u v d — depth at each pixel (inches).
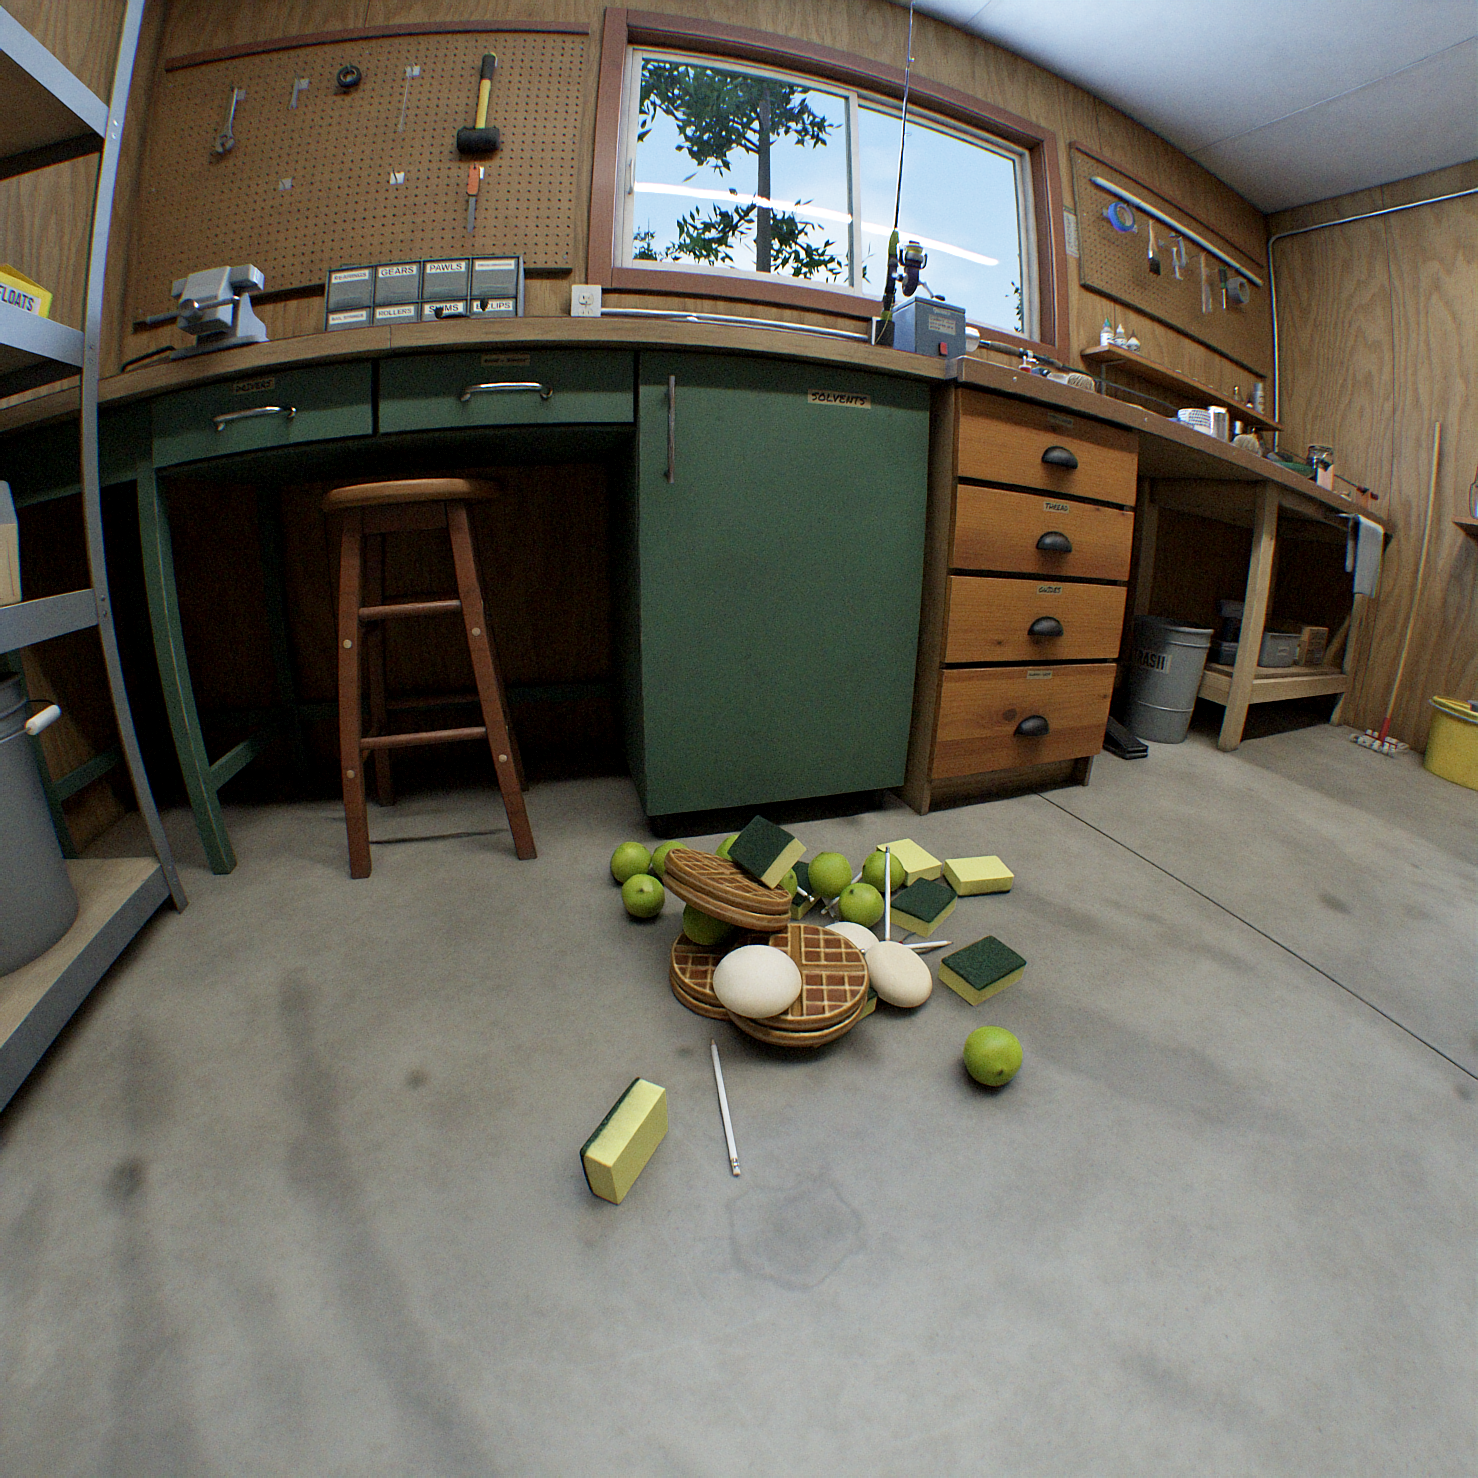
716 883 28.00
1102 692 50.10
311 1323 11.35
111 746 39.33
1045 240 59.51
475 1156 19.29
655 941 33.46
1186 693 63.43
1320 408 69.73
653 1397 11.32
